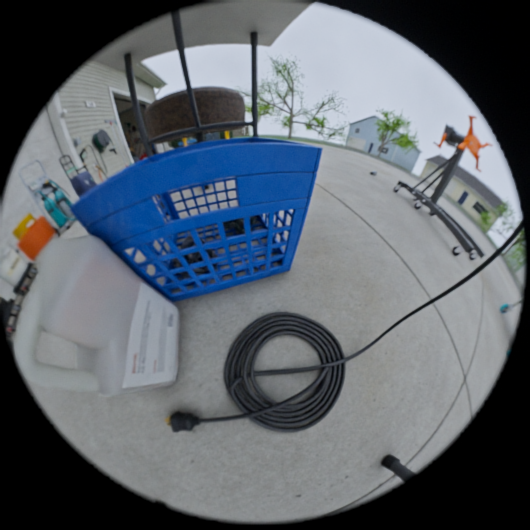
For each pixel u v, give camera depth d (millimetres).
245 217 179
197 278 247
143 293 163
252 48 125
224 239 197
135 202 107
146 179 96
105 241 117
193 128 316
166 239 159
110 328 91
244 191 148
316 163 143
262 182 146
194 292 279
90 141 870
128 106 1842
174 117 359
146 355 130
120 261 131
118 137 1567
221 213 161
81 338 55
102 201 85
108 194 85
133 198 103
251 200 161
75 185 706
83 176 752
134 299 141
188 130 315
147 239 146
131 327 122
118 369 79
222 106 403
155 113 325
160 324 185
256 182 144
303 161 137
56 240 51
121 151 1824
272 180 148
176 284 240
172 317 228
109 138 1213
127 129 2915
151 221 131
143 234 138
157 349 157
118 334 99
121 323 108
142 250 218
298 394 150
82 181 754
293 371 194
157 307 190
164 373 151
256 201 164
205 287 281
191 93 187
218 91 337
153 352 146
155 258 174
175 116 357
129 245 139
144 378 110
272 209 182
